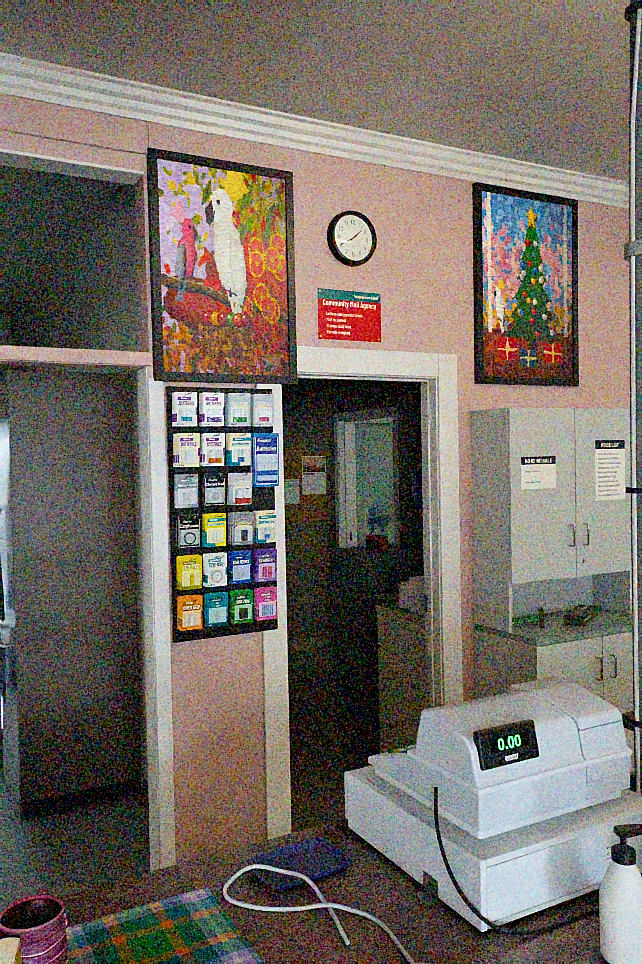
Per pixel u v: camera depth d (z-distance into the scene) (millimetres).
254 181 3263
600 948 1196
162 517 3113
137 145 3044
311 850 1515
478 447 3793
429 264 3707
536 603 4042
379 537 5785
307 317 3413
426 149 3606
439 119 3347
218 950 1222
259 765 3343
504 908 1264
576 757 1398
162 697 3126
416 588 4105
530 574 3675
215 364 3196
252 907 1328
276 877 1421
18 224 4690
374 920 1285
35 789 3905
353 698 5703
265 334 3297
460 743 1326
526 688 1531
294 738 4917
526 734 1350
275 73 2921
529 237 3960
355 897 1359
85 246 4879
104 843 3632
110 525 4051
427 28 2642
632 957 1156
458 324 3793
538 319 3998
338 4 2493
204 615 3182
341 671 6000
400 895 1363
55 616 3933
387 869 1448
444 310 3752
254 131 3250
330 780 4270
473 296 3832
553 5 2531
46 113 2902
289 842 1556
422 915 1303
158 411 3098
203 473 3183
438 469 3749
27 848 3607
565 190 4060
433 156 3641
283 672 3370
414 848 1397
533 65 2910
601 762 1413
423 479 3846
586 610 3882
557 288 4054
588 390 4200
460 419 3808
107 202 4319
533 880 1292
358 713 5368
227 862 1485
